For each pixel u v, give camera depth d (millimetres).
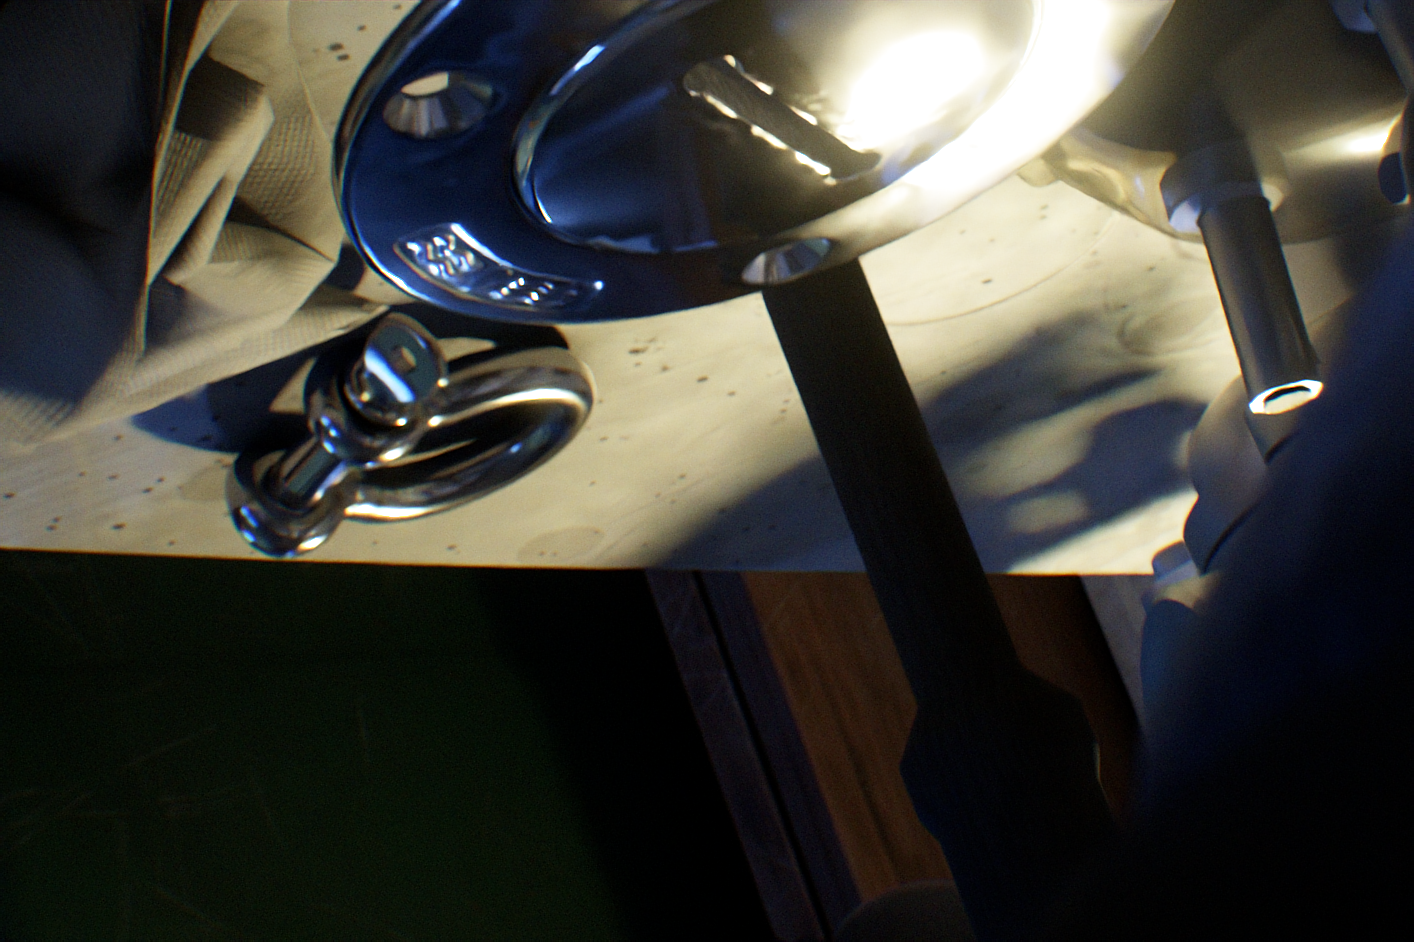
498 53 245
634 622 1718
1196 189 323
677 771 1638
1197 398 628
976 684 362
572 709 1621
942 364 559
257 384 464
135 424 461
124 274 294
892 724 1495
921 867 1445
